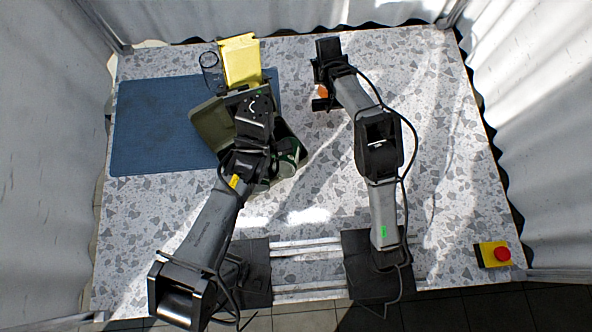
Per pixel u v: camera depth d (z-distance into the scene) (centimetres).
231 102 62.7
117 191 98.3
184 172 100.0
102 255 92.0
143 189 98.4
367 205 95.7
